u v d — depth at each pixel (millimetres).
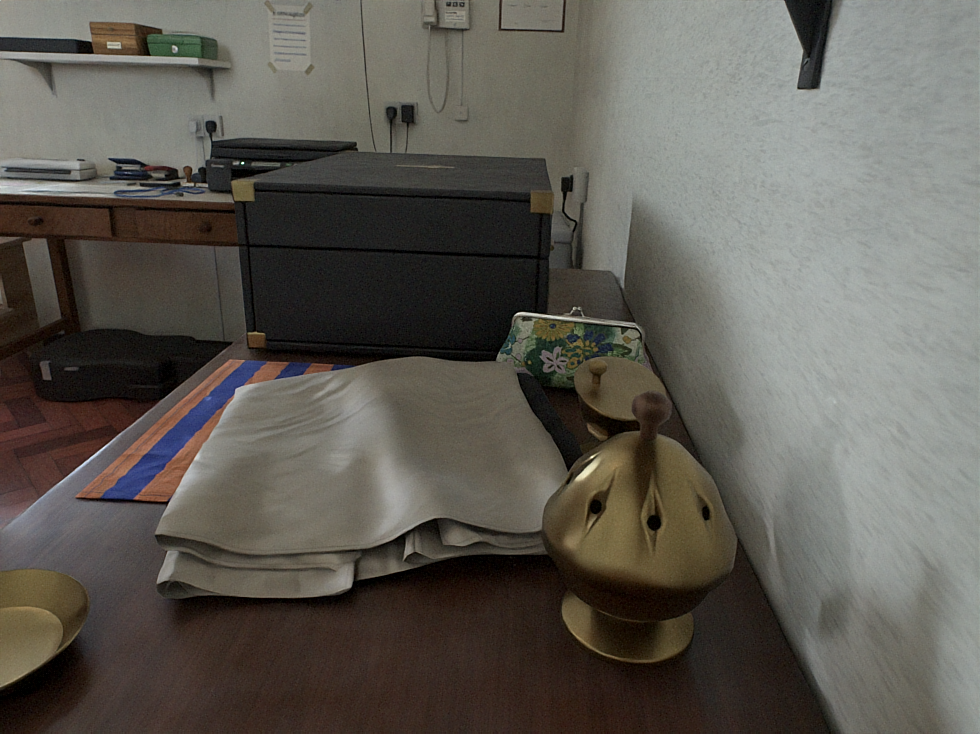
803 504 355
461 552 387
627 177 1041
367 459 464
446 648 340
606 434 465
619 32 1226
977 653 219
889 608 271
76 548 404
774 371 404
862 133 311
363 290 687
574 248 2075
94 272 2862
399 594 376
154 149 2678
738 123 498
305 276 686
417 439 489
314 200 659
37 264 2863
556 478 429
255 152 2303
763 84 448
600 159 1446
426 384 565
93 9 2517
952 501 235
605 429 463
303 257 679
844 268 322
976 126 232
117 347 2616
